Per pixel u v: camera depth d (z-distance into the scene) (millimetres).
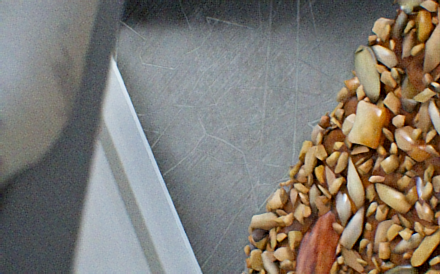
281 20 185
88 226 205
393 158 137
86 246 202
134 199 216
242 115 195
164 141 215
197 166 206
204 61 203
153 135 218
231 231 198
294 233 151
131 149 224
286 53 185
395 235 137
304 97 181
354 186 141
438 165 132
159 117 216
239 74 195
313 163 148
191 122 207
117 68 228
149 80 219
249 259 160
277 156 187
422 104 133
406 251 135
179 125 211
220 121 200
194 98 206
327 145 147
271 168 189
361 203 141
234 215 197
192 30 206
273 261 155
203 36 204
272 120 188
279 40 186
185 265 213
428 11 132
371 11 168
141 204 216
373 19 168
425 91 132
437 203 131
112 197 213
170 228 217
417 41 134
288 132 185
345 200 144
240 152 195
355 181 141
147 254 209
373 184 140
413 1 134
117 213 211
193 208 208
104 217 209
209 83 202
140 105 222
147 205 217
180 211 211
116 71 236
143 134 228
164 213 218
